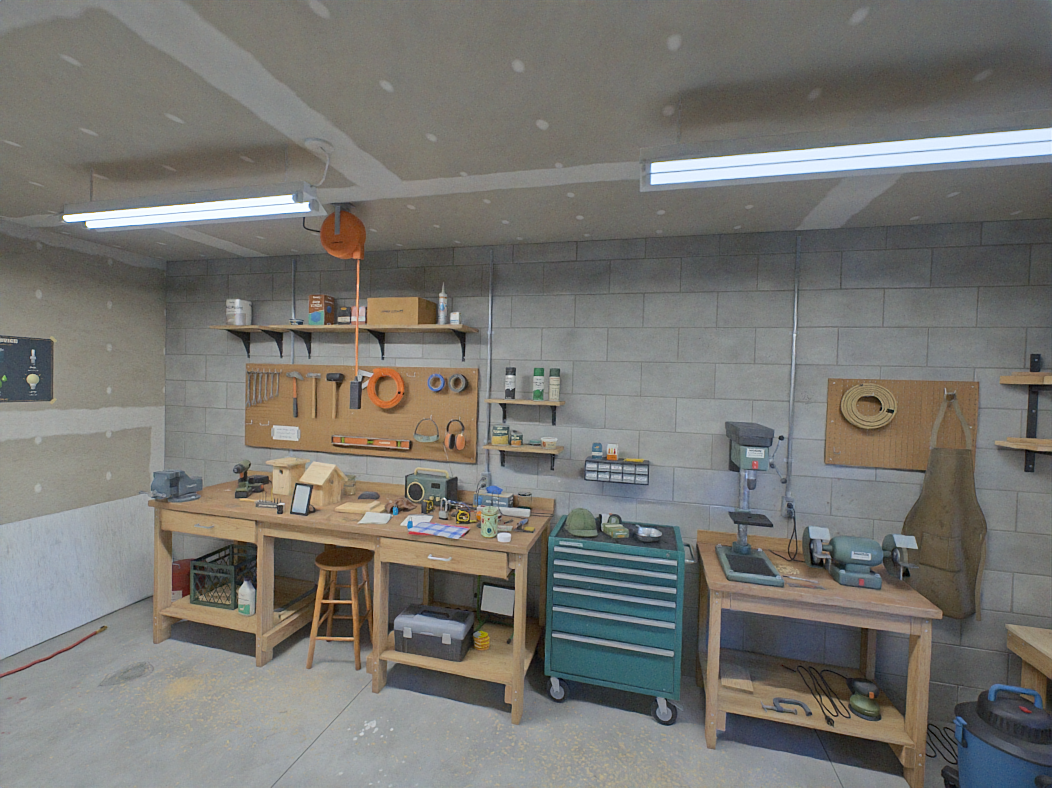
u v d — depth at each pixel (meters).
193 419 3.695
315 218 2.615
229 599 3.057
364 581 2.943
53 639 2.958
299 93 1.456
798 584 2.162
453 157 1.849
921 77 1.299
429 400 3.140
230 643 2.972
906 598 2.058
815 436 2.576
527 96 1.439
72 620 3.069
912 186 1.991
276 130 1.681
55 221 2.797
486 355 3.059
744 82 1.343
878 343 2.492
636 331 2.812
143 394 3.605
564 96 1.433
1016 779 1.745
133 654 2.827
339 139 1.733
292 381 3.418
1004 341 2.351
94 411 3.287
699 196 2.162
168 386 3.755
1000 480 2.365
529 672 2.764
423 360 3.175
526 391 2.994
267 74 1.367
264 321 3.505
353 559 2.822
